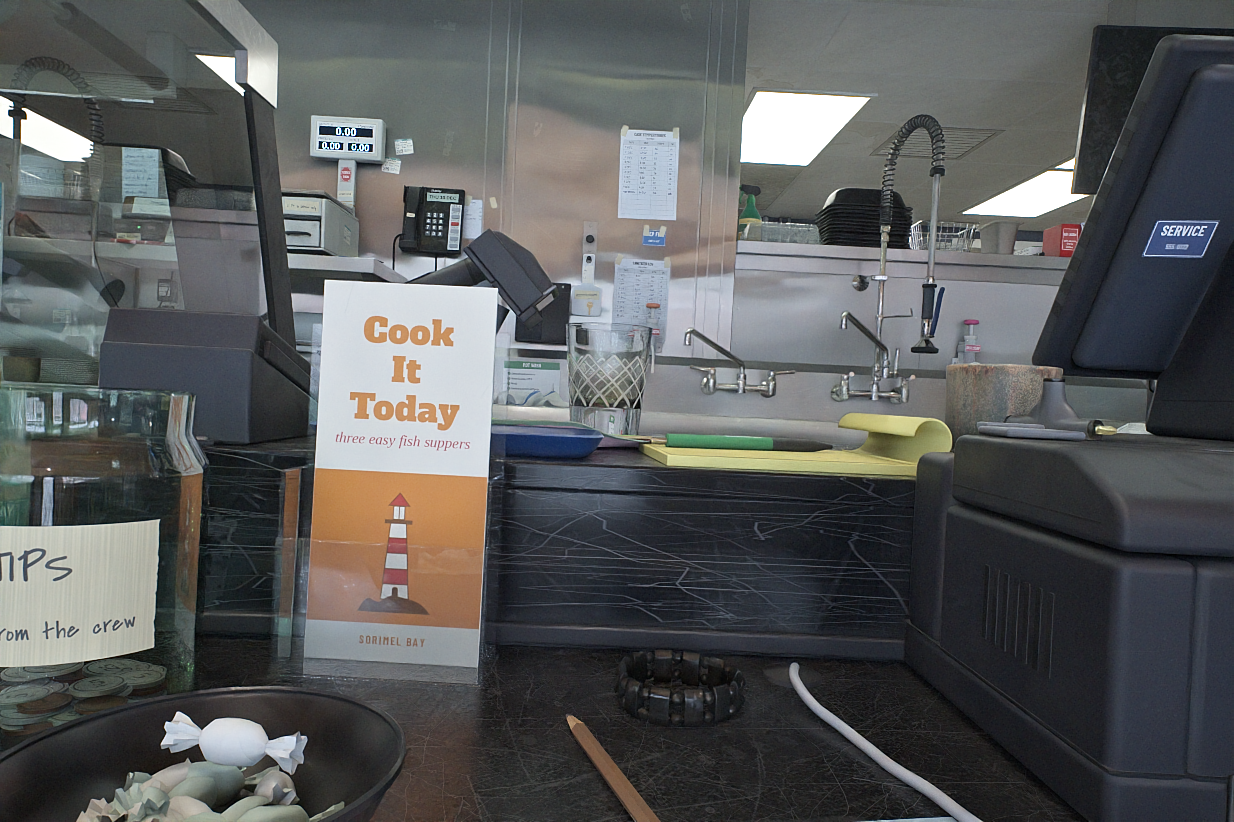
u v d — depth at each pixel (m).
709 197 2.799
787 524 0.505
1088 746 0.313
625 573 0.503
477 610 0.449
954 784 0.349
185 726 0.277
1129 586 0.299
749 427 2.160
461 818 0.300
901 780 0.348
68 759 0.278
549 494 0.500
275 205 0.845
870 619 0.508
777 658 0.504
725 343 2.812
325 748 0.308
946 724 0.414
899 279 2.827
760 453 0.565
